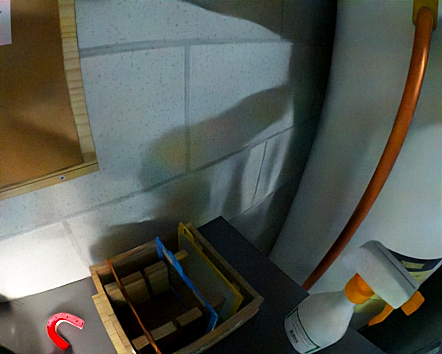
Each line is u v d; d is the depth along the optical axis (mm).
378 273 123
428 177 193
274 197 622
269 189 574
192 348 168
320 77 512
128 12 216
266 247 825
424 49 142
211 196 428
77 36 198
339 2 342
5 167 190
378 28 235
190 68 288
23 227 234
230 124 374
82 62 211
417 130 203
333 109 385
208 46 289
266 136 455
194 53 282
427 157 193
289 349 206
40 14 161
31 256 254
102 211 297
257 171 492
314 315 185
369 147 286
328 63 515
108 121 254
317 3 395
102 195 287
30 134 197
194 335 238
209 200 430
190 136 334
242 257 374
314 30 421
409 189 221
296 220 517
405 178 226
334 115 380
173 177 348
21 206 224
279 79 407
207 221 460
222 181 428
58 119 209
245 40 321
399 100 224
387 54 230
